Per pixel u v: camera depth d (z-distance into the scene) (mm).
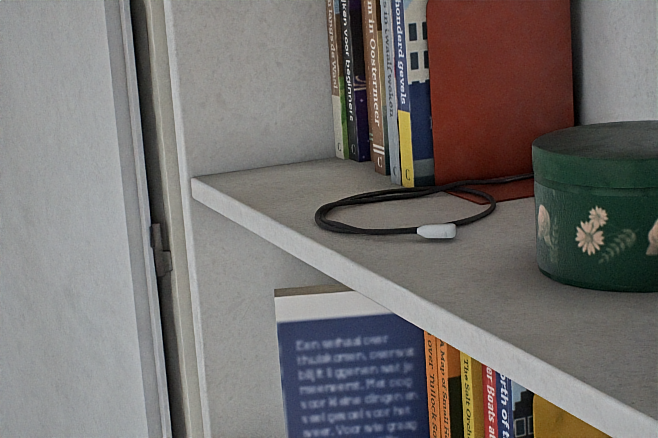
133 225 2359
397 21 1029
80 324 2595
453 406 1036
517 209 964
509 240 882
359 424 1073
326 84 1191
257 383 1216
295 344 1057
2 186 2802
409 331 1059
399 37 1030
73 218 2532
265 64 1167
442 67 1030
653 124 830
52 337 2725
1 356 2993
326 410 1070
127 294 2397
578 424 950
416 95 1032
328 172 1138
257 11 1156
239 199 1059
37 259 2715
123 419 2510
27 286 2787
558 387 642
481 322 721
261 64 1165
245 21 1153
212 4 1140
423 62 1029
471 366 1015
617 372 634
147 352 2409
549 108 1071
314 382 1064
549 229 780
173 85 1150
